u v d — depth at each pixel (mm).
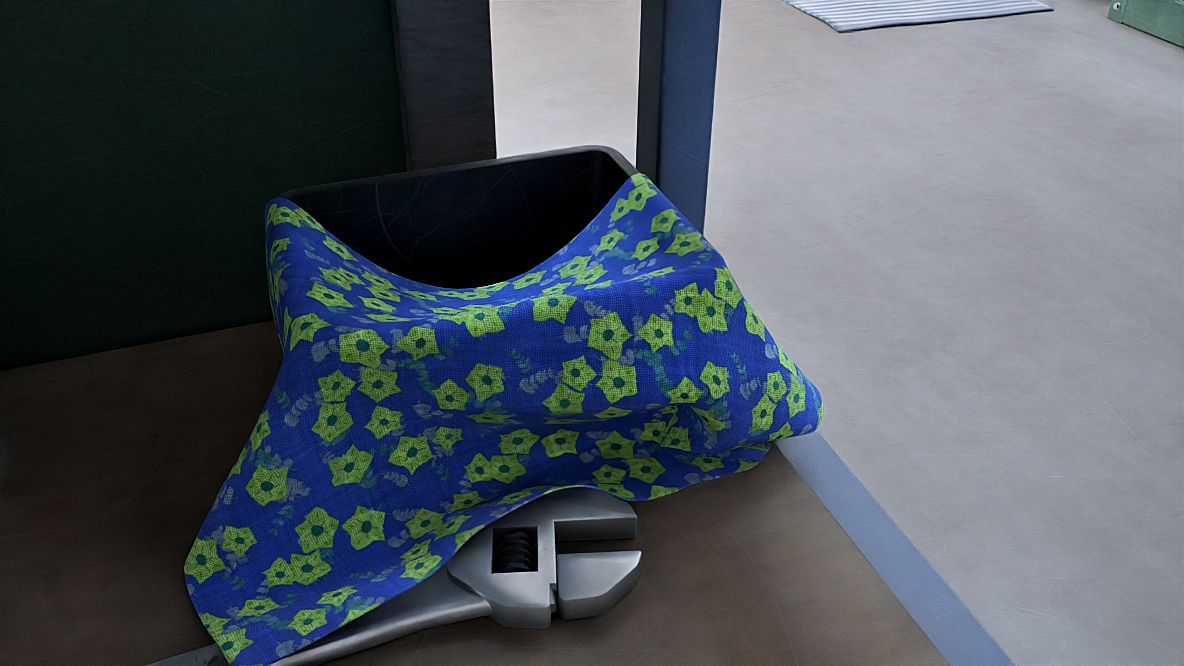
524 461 524
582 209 635
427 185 590
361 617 430
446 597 438
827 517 495
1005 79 1630
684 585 459
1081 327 1025
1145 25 1844
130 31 598
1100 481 832
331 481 469
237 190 676
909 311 1047
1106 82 1627
